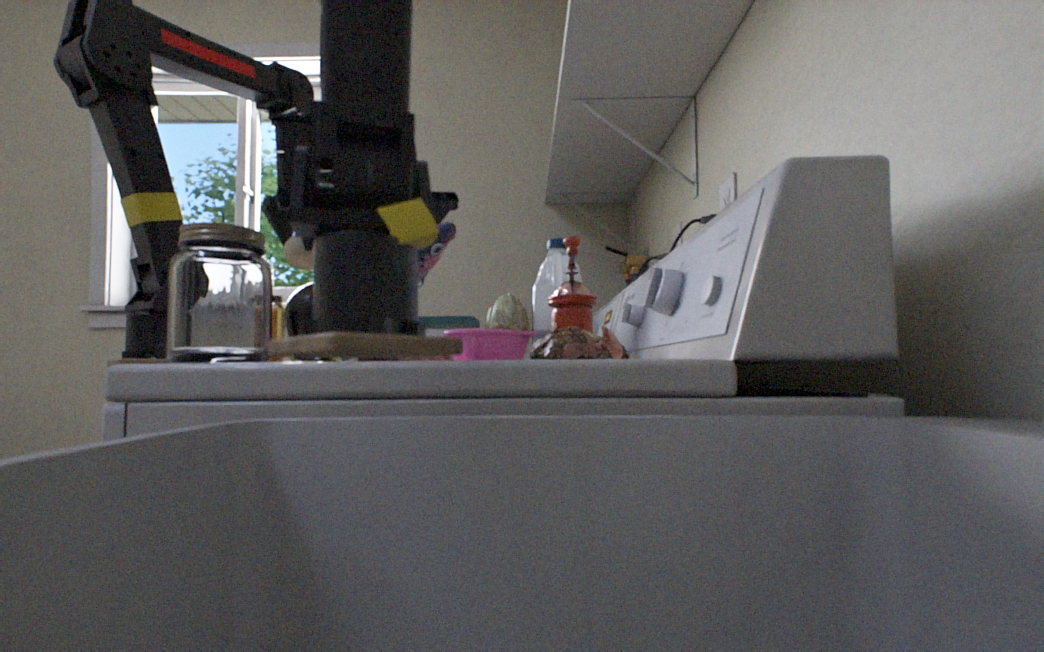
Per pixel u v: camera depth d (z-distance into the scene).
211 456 0.367
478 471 0.405
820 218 0.449
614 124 1.188
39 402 1.914
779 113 0.801
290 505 0.405
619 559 0.395
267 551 0.400
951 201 0.493
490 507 0.402
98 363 1.919
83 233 1.950
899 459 0.376
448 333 0.782
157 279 0.694
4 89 1.985
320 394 0.450
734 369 0.443
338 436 0.411
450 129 1.944
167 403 0.453
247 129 2.069
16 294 1.941
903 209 0.547
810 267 0.446
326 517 0.404
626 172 1.621
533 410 0.444
